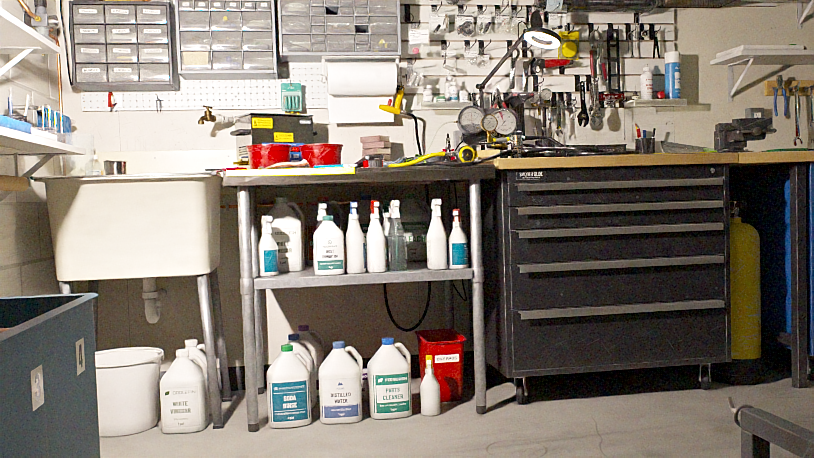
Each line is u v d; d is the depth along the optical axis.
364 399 2.878
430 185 3.208
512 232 2.644
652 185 2.685
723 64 3.388
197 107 3.023
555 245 2.672
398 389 2.621
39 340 1.126
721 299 2.783
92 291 2.841
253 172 2.449
